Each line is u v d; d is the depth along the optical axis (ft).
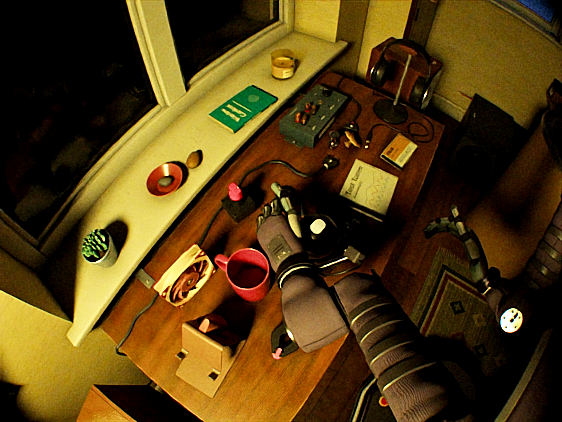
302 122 2.598
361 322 0.960
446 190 5.930
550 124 3.009
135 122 2.262
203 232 2.263
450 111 7.008
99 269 1.875
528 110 5.359
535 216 3.368
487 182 5.763
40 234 1.745
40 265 1.778
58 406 1.655
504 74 5.190
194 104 2.688
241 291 1.798
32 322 1.262
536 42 3.981
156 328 1.888
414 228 5.478
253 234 2.265
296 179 2.512
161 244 2.354
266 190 2.454
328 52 3.176
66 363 1.678
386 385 0.677
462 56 5.626
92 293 1.782
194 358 1.791
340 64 3.850
